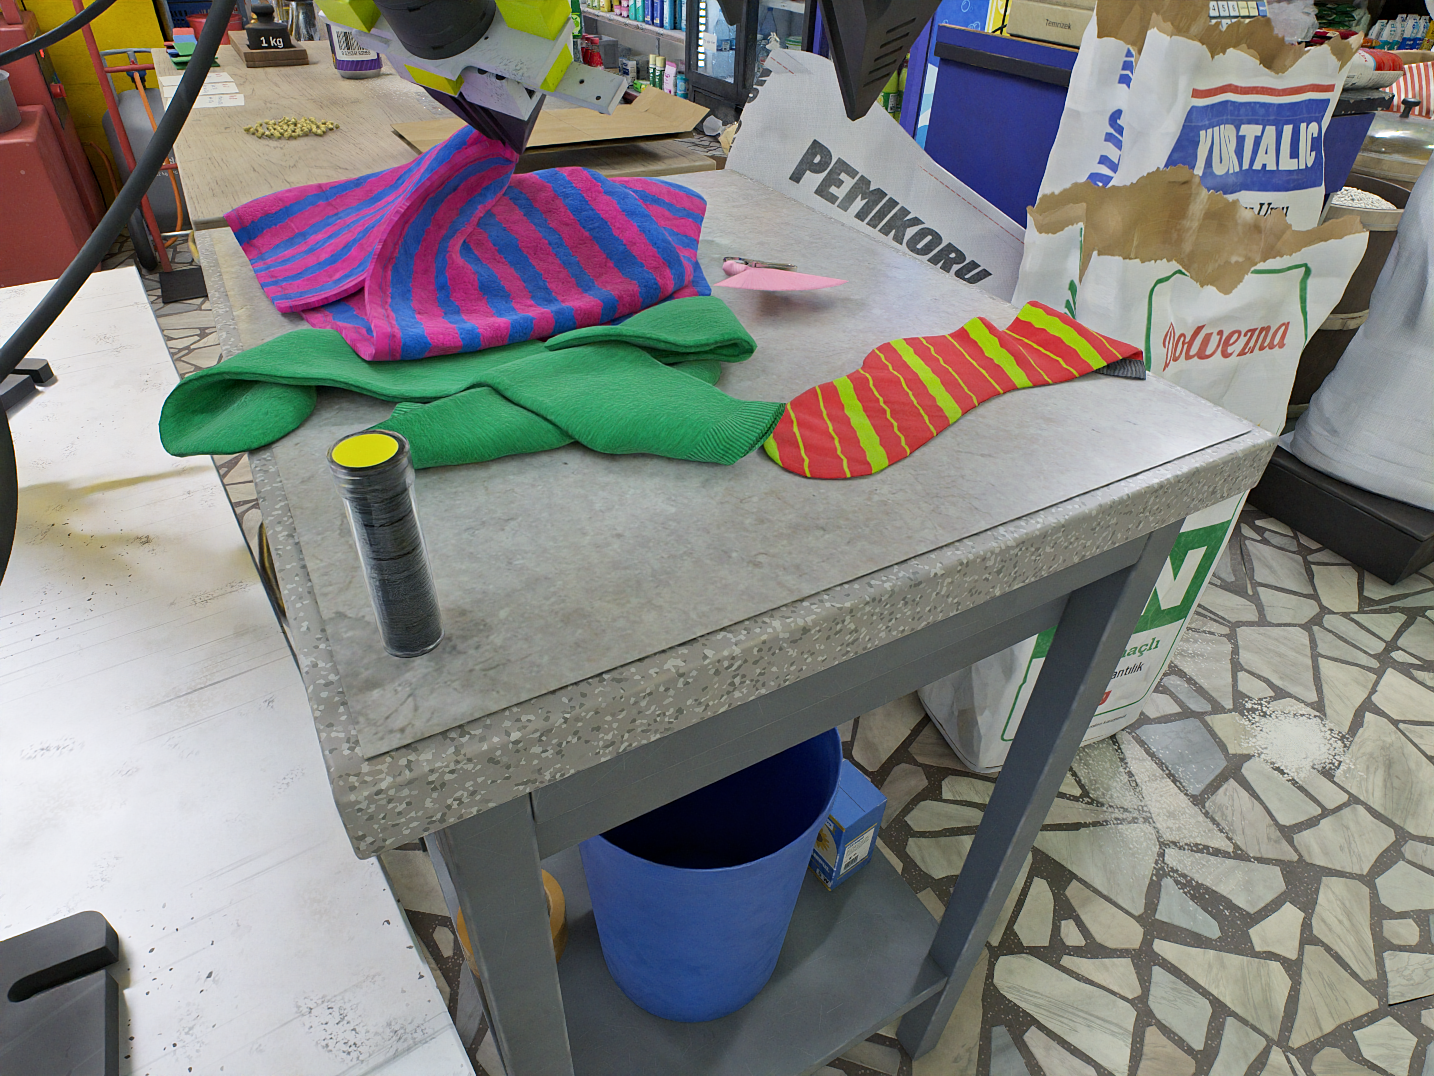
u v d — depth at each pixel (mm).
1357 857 1183
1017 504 400
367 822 270
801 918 879
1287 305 925
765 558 360
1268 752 1328
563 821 416
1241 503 1079
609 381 433
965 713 1240
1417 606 1631
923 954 853
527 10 421
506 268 544
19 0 2671
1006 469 424
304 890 286
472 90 474
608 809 430
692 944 678
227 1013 254
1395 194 1838
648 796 442
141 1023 250
